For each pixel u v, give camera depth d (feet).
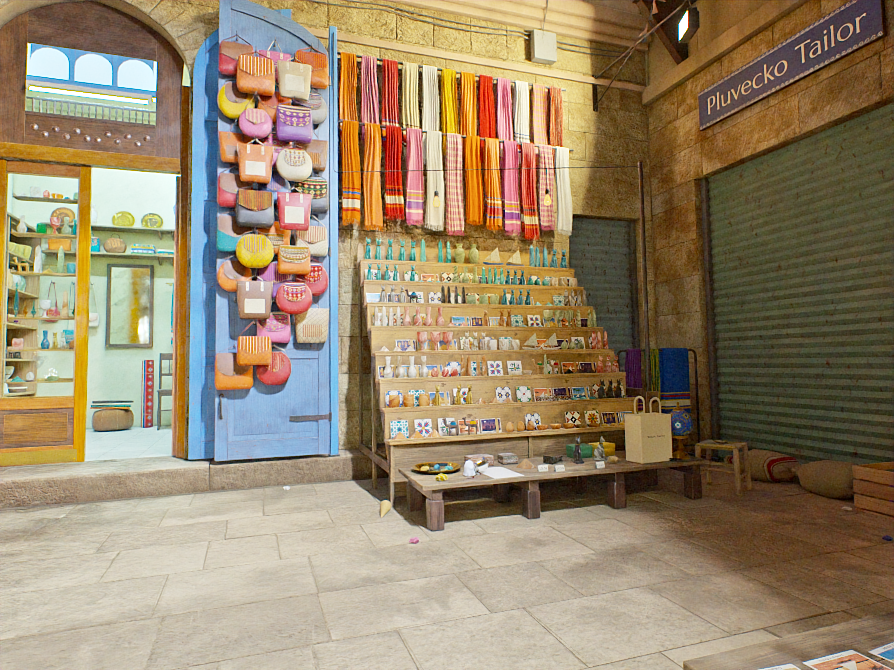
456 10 17.136
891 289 12.386
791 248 14.723
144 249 21.742
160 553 8.955
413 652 5.780
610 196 18.641
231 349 13.537
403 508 11.470
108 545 9.401
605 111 18.887
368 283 14.466
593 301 18.697
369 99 15.799
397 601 7.018
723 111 16.121
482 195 16.399
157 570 8.212
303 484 13.868
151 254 21.782
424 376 12.961
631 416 11.835
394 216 15.473
